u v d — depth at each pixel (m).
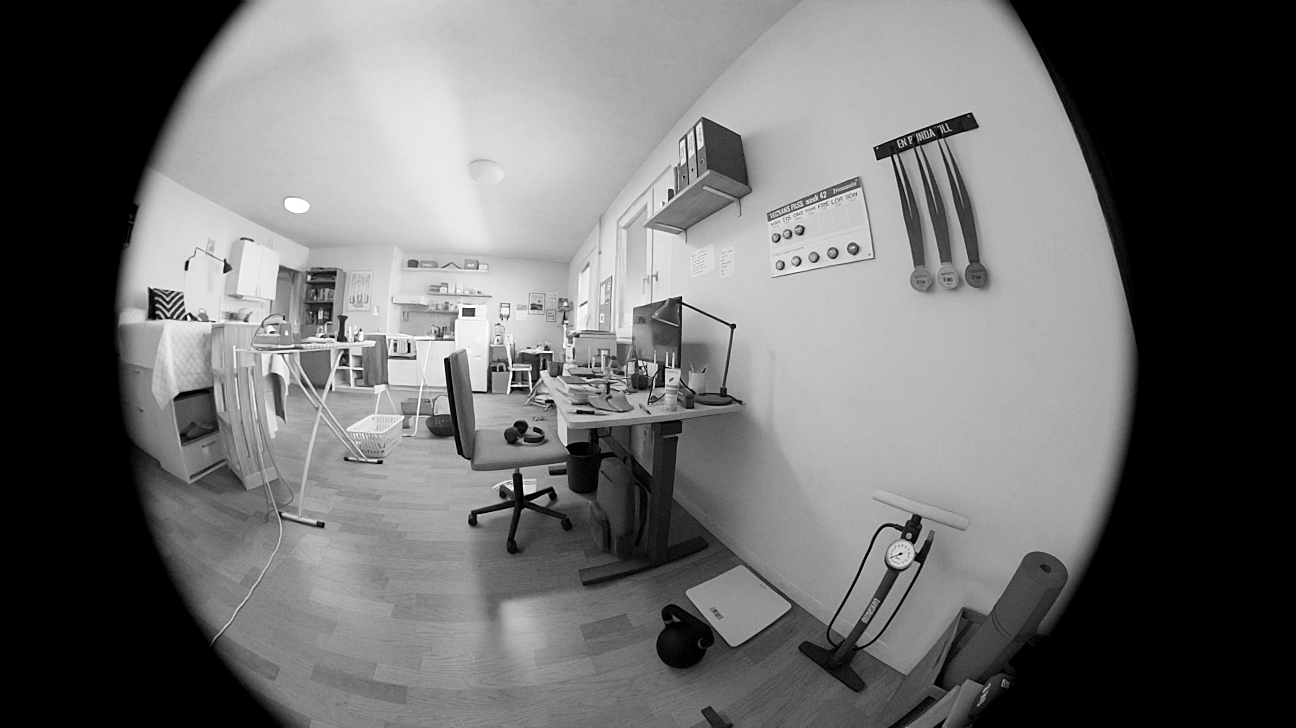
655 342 1.391
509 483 1.545
